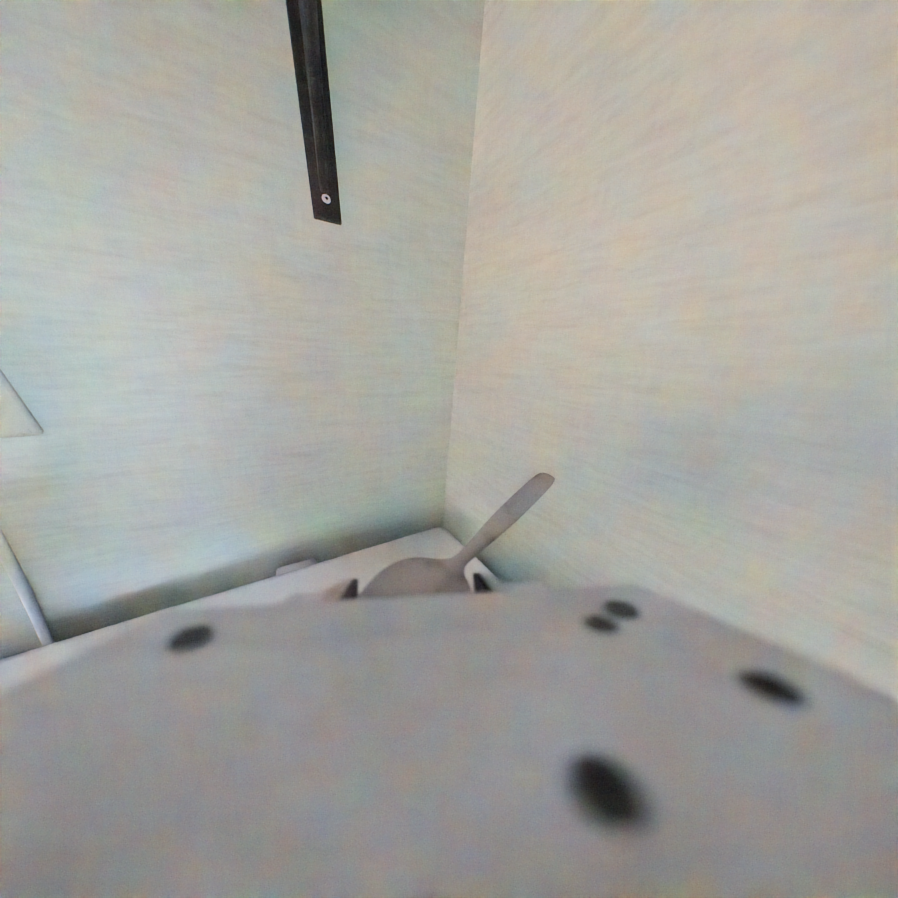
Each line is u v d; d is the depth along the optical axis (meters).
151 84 0.171
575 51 0.180
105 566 0.275
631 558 0.220
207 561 0.322
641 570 0.216
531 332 0.254
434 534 0.362
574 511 0.256
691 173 0.148
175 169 0.189
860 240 0.112
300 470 0.327
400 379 0.336
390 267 0.277
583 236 0.200
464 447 0.388
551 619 0.056
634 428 0.198
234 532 0.322
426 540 0.350
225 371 0.251
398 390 0.341
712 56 0.134
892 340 0.111
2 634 0.259
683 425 0.174
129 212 0.188
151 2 0.159
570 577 0.277
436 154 0.254
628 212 0.175
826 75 0.111
